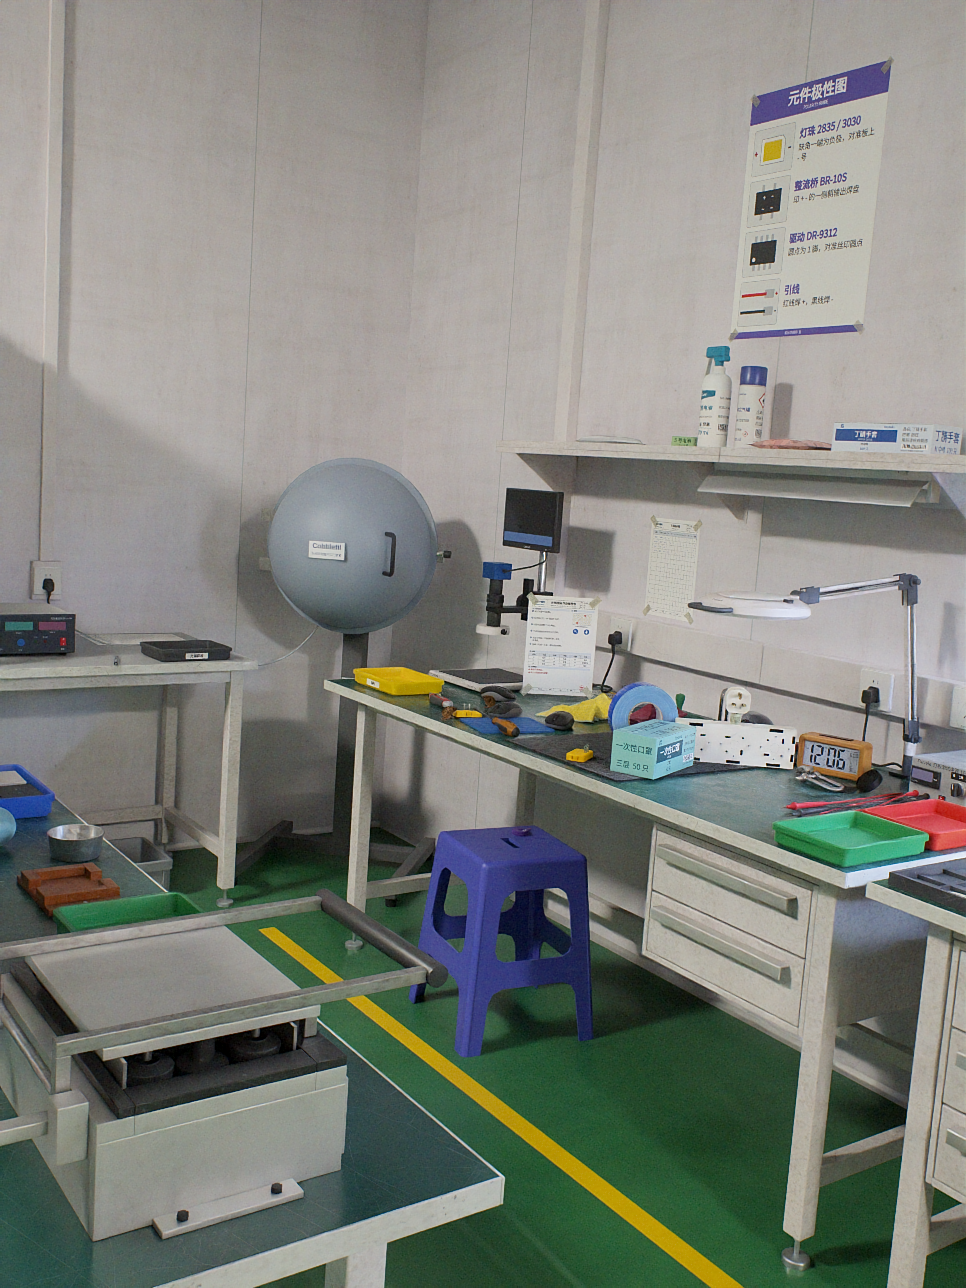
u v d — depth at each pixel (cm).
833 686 296.4
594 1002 330.7
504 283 407.4
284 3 411.8
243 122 409.9
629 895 363.2
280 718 449.1
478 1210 108.0
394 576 388.6
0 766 219.8
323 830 465.2
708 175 332.1
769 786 259.6
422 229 447.1
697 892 241.8
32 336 383.0
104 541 404.4
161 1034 102.1
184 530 418.9
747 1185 249.1
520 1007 324.4
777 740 274.8
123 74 386.8
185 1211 99.3
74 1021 105.3
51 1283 91.5
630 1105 277.6
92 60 381.2
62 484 394.4
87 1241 96.5
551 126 386.0
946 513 275.3
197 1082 100.8
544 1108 273.7
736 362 325.1
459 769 434.3
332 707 460.3
